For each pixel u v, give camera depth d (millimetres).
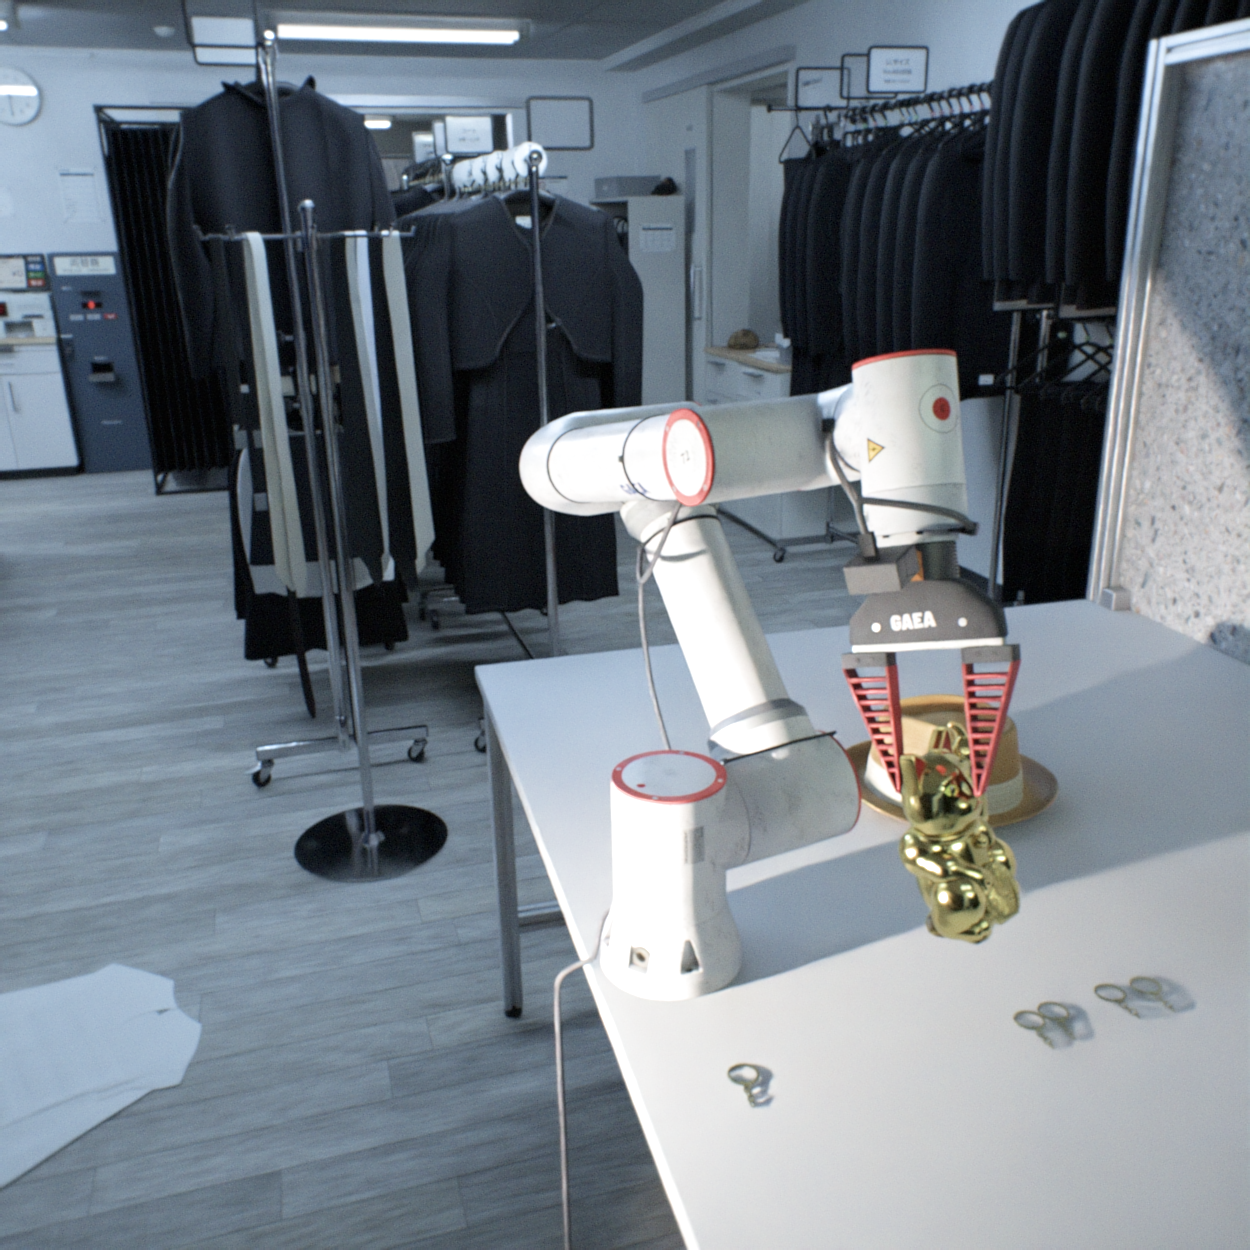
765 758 1226
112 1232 1825
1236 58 1922
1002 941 1272
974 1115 1031
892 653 960
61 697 3874
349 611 2721
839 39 5228
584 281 3137
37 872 2832
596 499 1192
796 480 987
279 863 2840
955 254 3695
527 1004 2310
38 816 3099
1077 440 3381
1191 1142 1001
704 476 945
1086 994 1185
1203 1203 941
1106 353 3448
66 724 3663
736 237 6954
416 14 5894
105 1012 2313
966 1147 997
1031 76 3083
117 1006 2332
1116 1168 975
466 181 3757
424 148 4904
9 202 7164
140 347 6451
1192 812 1533
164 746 3492
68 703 3824
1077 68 2937
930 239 3654
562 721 1846
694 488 962
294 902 2676
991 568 3988
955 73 4415
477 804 3100
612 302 3210
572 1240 1784
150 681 3991
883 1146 999
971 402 4535
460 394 3250
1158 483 2186
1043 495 3523
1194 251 2046
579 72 7851
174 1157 1963
